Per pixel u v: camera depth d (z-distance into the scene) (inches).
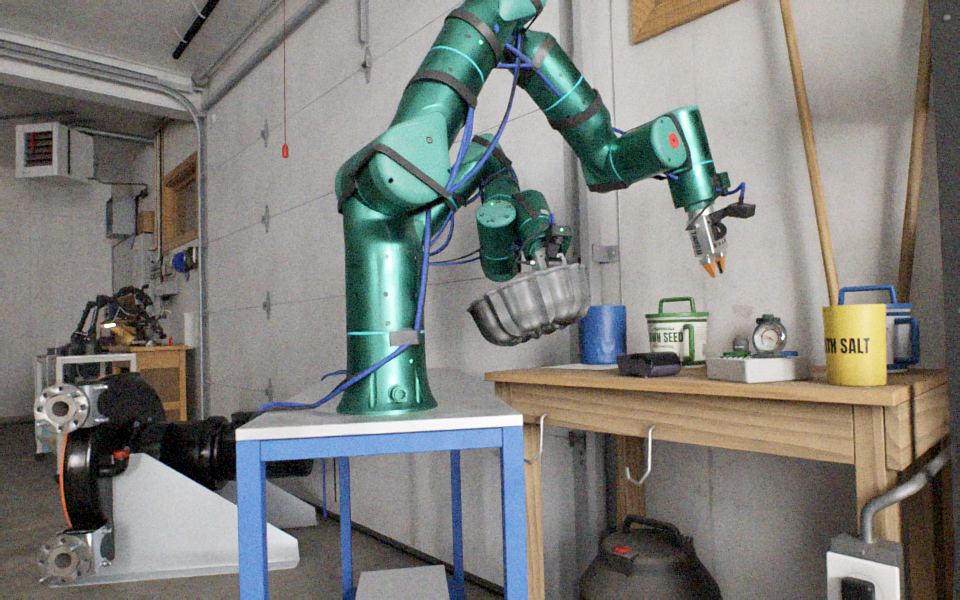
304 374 125.20
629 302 67.75
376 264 34.39
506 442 31.98
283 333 132.97
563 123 44.61
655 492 65.30
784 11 52.33
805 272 53.69
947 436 43.08
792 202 54.49
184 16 146.32
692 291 61.98
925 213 46.92
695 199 45.63
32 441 216.98
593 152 46.01
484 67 36.61
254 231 145.70
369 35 105.46
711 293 60.42
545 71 42.41
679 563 48.65
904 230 46.15
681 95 62.74
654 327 50.22
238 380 154.59
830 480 52.17
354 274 34.82
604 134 45.43
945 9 29.10
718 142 59.75
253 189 146.25
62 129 201.54
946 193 29.15
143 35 154.71
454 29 35.99
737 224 58.36
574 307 44.33
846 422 31.84
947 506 42.87
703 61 60.86
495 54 37.16
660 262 64.76
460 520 74.00
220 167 164.68
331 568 92.53
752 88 57.13
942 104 29.24
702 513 61.19
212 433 97.74
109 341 238.75
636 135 43.94
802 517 53.91
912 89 47.49
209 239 171.75
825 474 52.48
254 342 145.96
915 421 32.46
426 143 33.20
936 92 29.42
